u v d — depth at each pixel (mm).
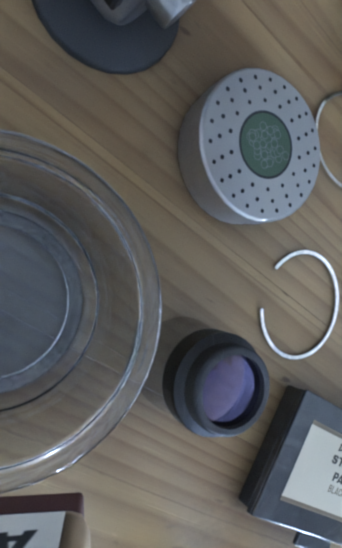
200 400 147
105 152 173
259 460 213
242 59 202
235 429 154
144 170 181
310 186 192
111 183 175
